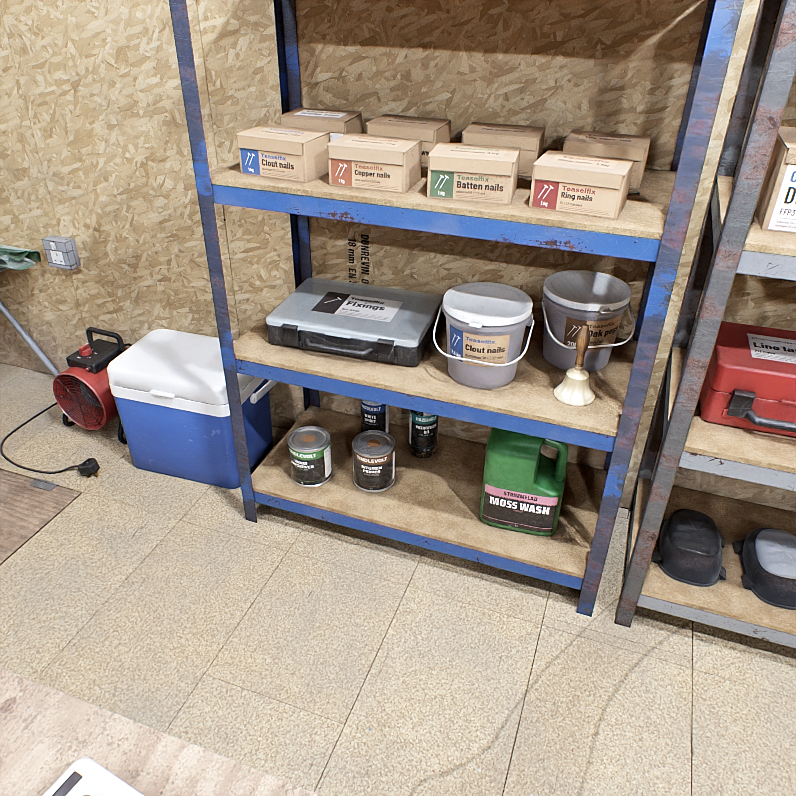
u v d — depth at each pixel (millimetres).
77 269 2131
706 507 1706
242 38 1577
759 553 1499
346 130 1433
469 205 1199
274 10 1480
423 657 1478
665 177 1357
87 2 1664
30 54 1794
